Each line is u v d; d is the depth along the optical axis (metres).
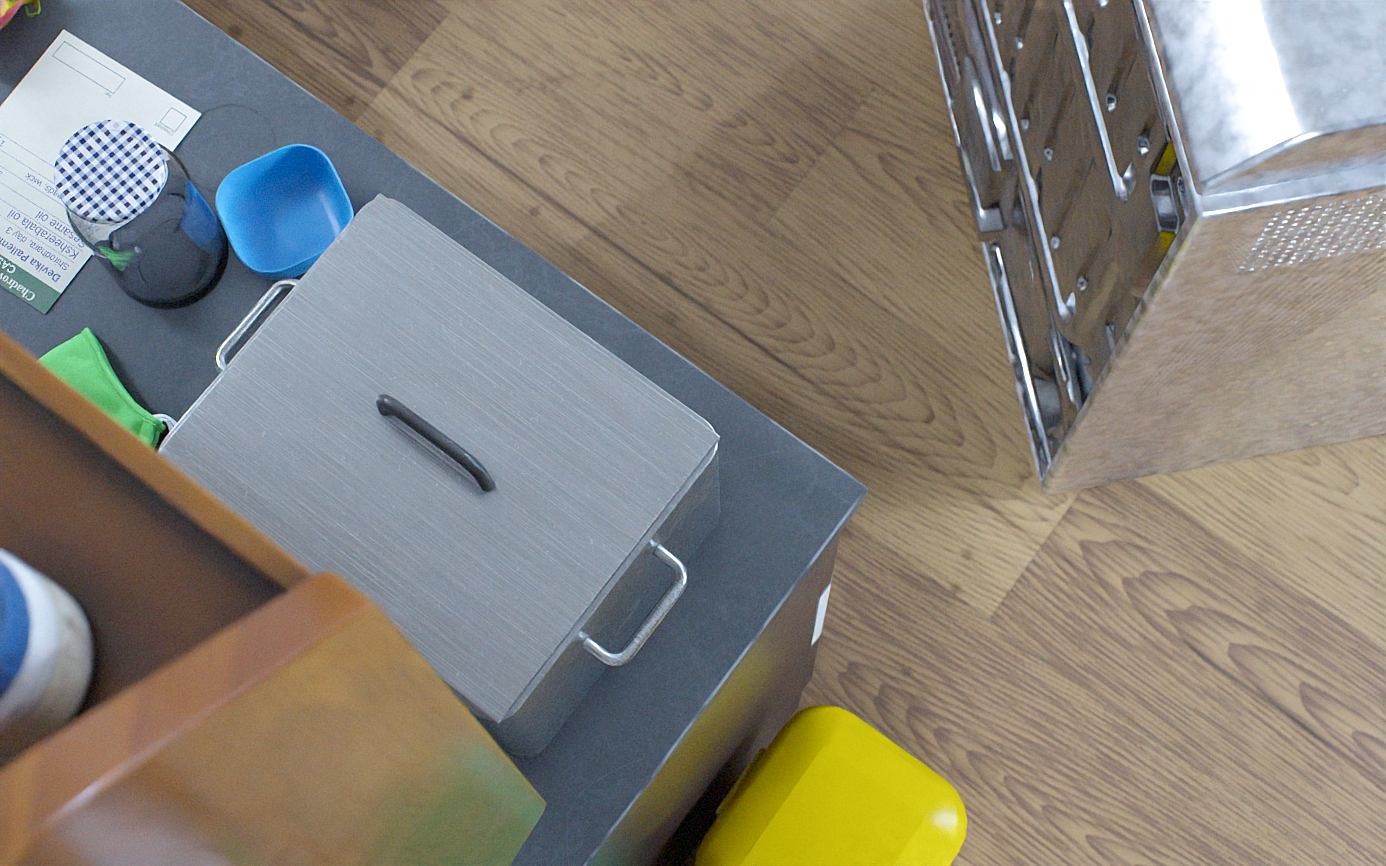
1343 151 1.495
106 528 0.619
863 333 2.446
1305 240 1.632
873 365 2.433
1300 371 2.015
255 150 1.607
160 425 1.528
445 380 1.326
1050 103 1.983
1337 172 1.535
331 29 2.595
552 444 1.310
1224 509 2.365
